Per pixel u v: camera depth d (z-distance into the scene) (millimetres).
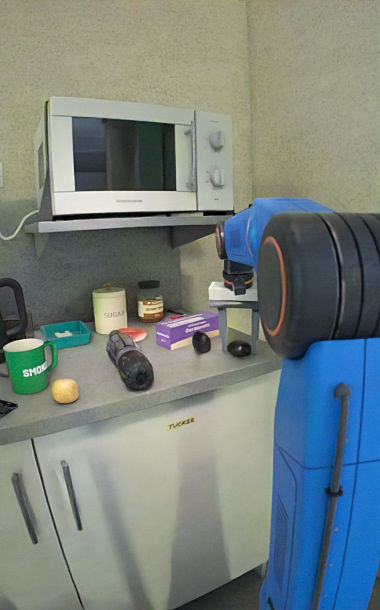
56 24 948
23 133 990
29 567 649
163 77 1166
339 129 1031
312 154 1144
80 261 1152
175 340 925
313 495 255
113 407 658
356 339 243
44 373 706
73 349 943
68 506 672
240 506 932
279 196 1315
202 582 932
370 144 950
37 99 985
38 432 594
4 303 1056
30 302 1096
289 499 289
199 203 885
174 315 1265
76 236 1129
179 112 809
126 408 673
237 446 874
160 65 1150
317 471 253
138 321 1201
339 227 243
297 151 1198
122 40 1065
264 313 301
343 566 264
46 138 719
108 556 746
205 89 1253
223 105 1304
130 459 725
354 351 244
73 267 1144
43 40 944
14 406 625
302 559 262
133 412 707
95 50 1032
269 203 387
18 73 937
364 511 259
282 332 259
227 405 829
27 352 666
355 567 265
